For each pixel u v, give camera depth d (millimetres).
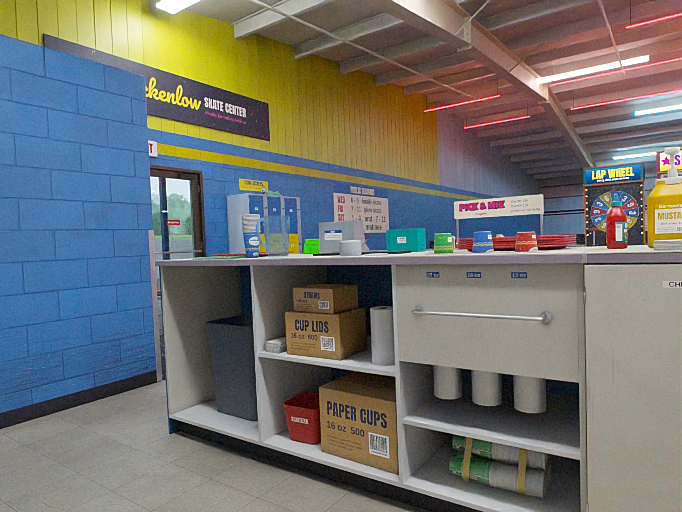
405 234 2238
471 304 1593
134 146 3562
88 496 1996
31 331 2960
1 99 2834
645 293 1286
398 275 1748
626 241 1536
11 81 2879
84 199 3247
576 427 1633
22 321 2919
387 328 1880
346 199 9495
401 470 1786
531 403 1550
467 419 1751
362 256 1856
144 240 3624
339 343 1994
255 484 2051
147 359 3632
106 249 3373
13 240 2883
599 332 1357
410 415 1816
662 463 1283
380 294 2472
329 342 2022
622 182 5357
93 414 3014
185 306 2719
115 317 3423
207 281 2853
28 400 2939
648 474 1304
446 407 1885
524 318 1432
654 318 1277
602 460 1369
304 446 2151
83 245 3238
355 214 9766
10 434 2720
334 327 2004
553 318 1445
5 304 2843
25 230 2939
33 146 2981
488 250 1630
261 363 2224
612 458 1354
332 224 2426
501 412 1805
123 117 3490
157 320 3707
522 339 1502
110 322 3391
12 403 2865
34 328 2975
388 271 2436
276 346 2173
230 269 3006
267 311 2263
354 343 2095
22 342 2917
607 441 1359
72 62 3185
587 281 1368
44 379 3019
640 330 1297
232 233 6855
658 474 1290
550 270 1442
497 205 6570
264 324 2244
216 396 2634
